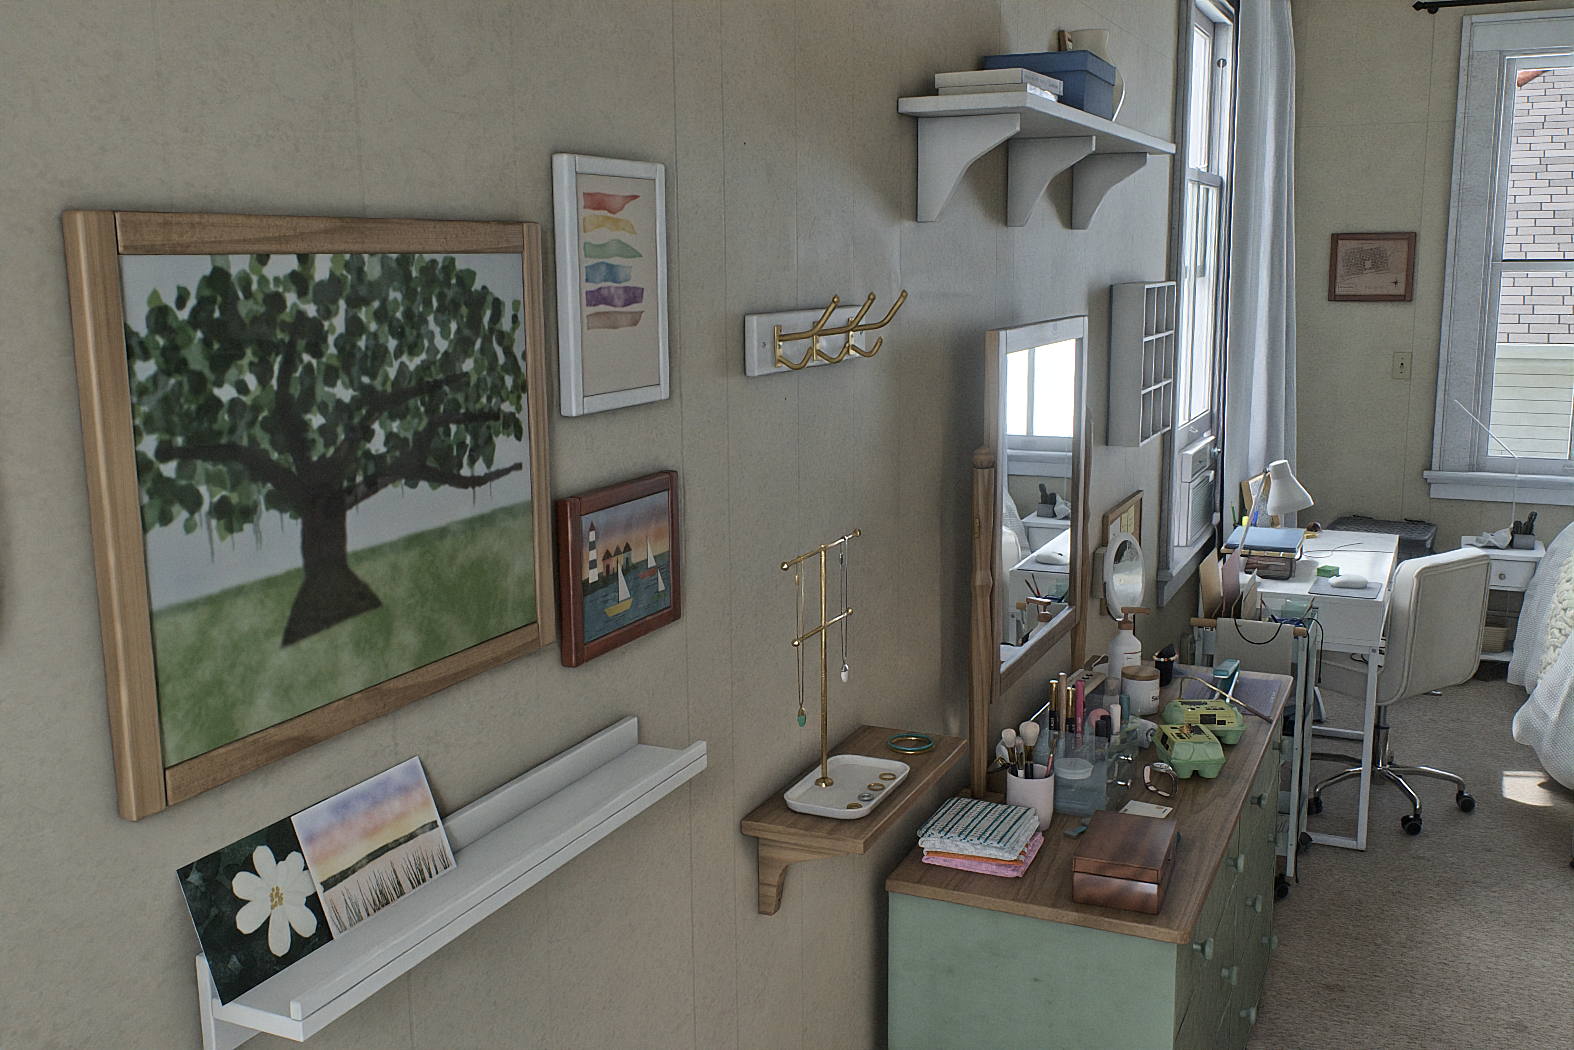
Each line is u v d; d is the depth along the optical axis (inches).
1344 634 169.79
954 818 94.45
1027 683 122.71
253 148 41.17
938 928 90.24
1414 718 222.30
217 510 40.13
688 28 63.17
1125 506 151.70
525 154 52.96
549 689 56.72
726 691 70.85
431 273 47.73
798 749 79.36
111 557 36.90
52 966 36.90
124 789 38.09
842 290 80.70
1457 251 243.53
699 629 67.84
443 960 51.70
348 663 45.37
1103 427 142.63
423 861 48.38
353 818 46.29
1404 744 210.66
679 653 66.22
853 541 84.68
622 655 61.61
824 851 73.67
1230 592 163.89
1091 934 86.08
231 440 40.41
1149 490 166.49
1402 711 225.73
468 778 52.33
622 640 60.14
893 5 84.80
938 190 89.77
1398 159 245.80
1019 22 107.92
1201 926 93.32
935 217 90.14
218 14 39.71
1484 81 237.94
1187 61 164.33
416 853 48.21
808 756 80.70
